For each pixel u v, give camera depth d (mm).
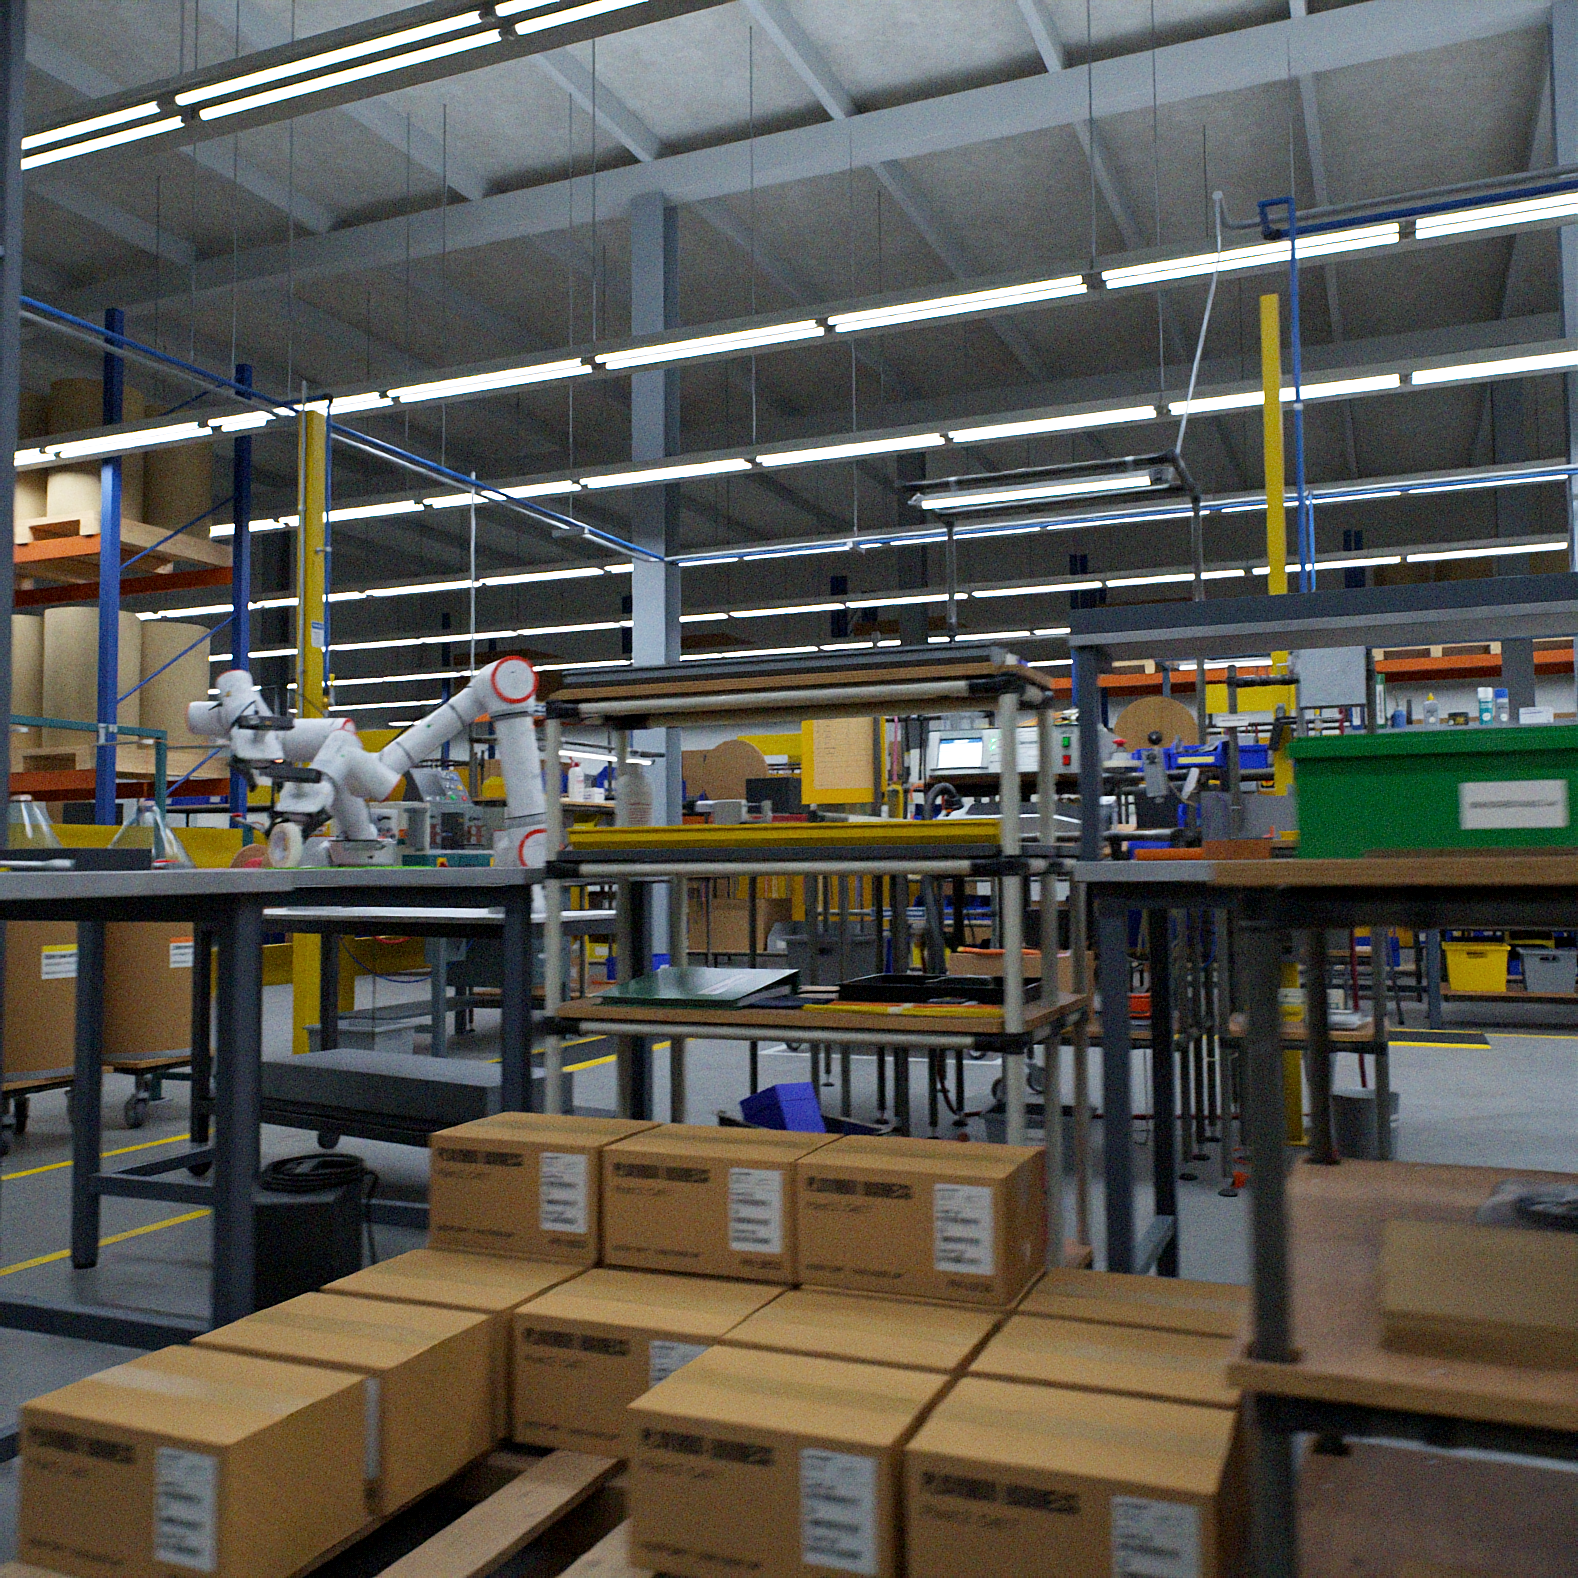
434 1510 1918
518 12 4204
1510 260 12268
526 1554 1793
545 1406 1825
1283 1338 1032
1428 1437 989
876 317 6574
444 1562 1522
